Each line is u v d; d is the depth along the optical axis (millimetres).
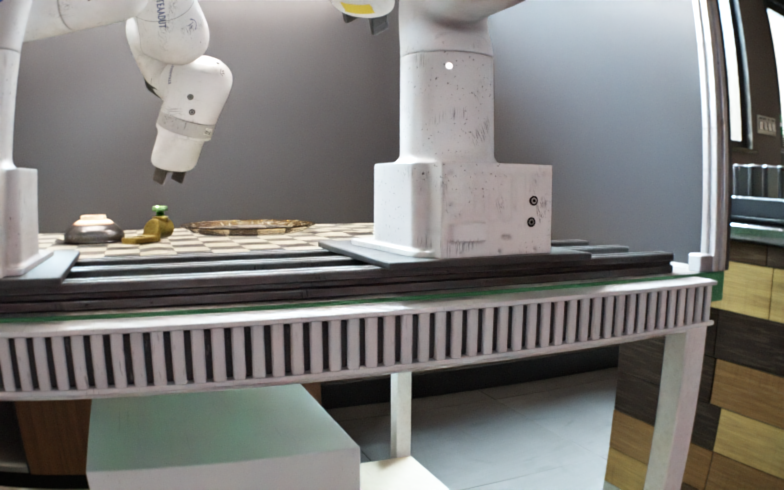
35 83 1009
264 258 571
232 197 1178
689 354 607
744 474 1025
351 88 1237
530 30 889
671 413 621
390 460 1308
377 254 510
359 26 1227
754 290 1030
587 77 784
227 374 400
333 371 423
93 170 1075
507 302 466
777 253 976
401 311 435
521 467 1744
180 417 801
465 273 500
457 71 517
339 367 424
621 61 722
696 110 621
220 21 1125
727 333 1093
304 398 896
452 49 514
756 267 1025
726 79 577
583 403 2265
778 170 1074
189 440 726
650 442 1283
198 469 658
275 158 1199
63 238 862
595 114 777
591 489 1576
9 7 382
